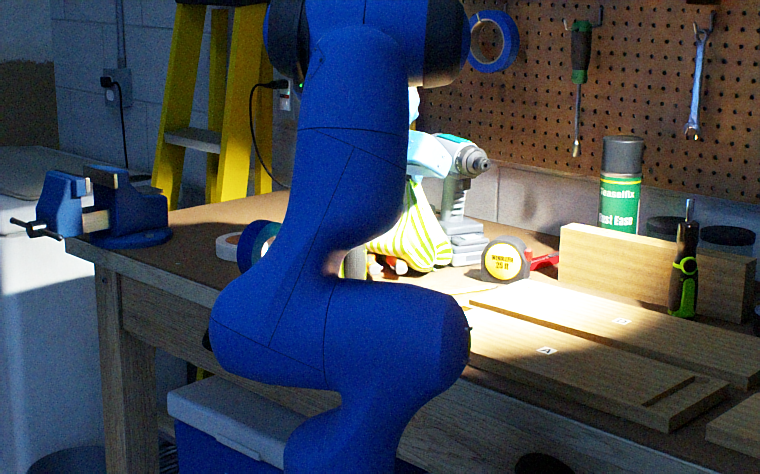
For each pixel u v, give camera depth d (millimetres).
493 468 1326
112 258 1821
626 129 1766
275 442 1783
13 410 2421
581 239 1616
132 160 2929
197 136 2358
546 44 1851
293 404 1599
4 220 2299
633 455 1116
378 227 985
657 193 1773
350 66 974
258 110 2359
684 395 1174
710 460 1061
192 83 2450
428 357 944
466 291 1588
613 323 1407
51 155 2836
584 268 1621
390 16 1055
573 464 1233
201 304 1650
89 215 1792
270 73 2353
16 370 2393
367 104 969
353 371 957
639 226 1809
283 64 1076
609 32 1757
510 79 1920
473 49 1908
